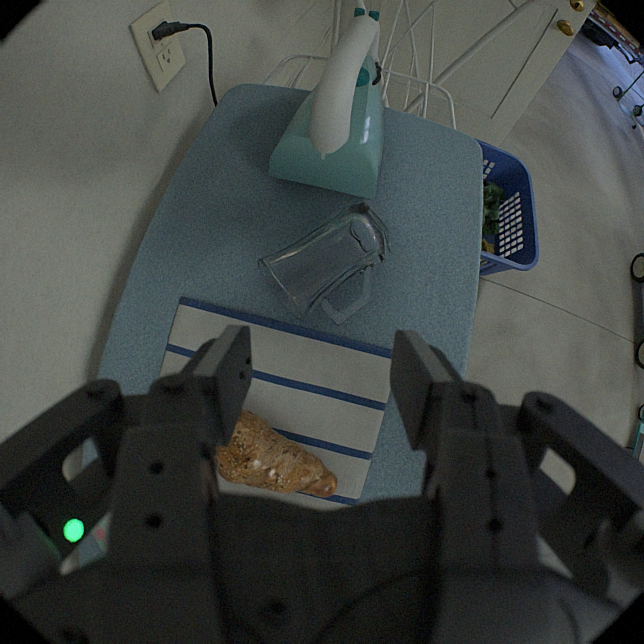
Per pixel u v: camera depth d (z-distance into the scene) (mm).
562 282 1285
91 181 250
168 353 288
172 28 209
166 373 284
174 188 327
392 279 313
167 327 295
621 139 1674
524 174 1109
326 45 938
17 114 121
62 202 219
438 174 344
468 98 1123
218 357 80
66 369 282
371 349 295
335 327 301
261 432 242
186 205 323
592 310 1266
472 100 1124
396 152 348
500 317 1232
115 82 213
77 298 283
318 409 283
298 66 749
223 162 336
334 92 209
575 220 1375
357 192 308
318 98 217
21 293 196
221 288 305
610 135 1652
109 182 279
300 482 236
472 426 53
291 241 317
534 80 848
